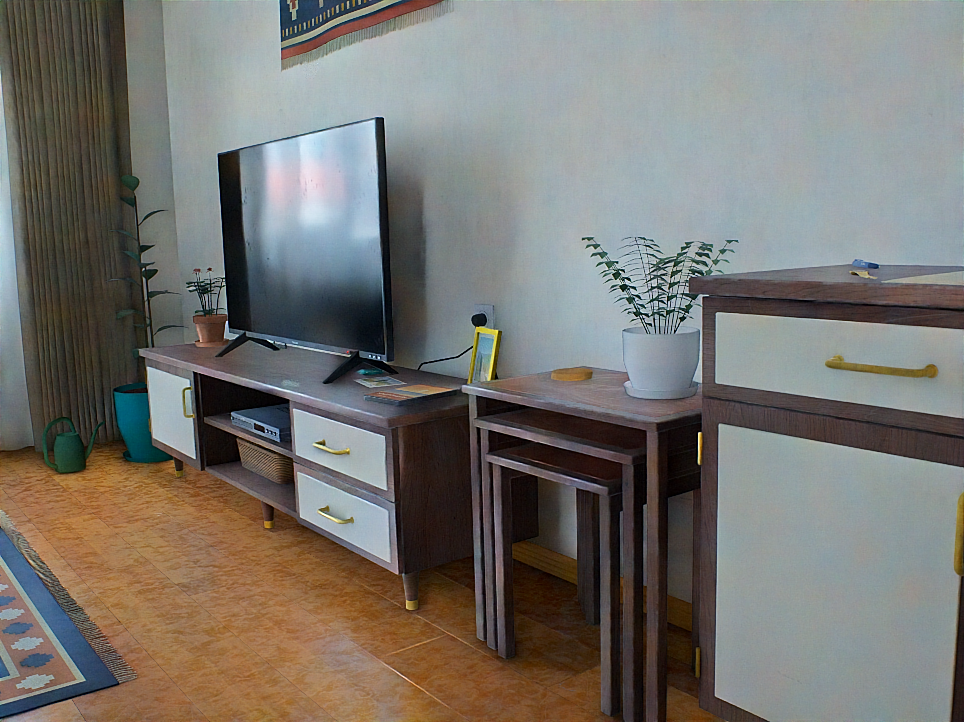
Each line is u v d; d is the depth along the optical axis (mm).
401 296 2913
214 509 3127
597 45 2120
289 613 2248
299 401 2423
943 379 1104
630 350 1776
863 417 1201
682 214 1978
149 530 2917
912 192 1566
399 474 2122
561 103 2237
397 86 2801
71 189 3909
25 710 1788
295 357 3126
